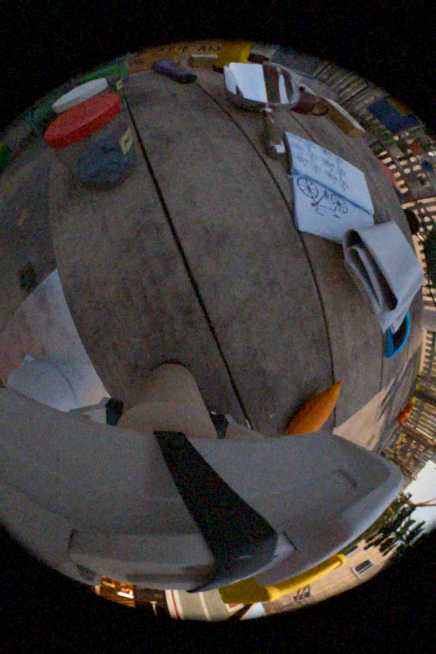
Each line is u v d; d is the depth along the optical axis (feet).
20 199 1.832
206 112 0.451
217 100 0.430
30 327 0.780
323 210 0.615
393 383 5.034
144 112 0.391
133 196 0.513
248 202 0.590
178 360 0.646
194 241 0.586
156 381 0.391
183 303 0.617
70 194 0.446
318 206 0.609
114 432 0.199
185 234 0.577
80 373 0.899
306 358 0.742
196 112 0.444
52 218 0.450
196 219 0.573
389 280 0.411
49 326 0.815
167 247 0.574
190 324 0.633
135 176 0.494
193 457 0.172
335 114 0.439
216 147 0.518
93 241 0.518
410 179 1.960
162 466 0.165
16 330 0.751
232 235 0.604
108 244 0.532
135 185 0.504
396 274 0.444
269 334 0.690
